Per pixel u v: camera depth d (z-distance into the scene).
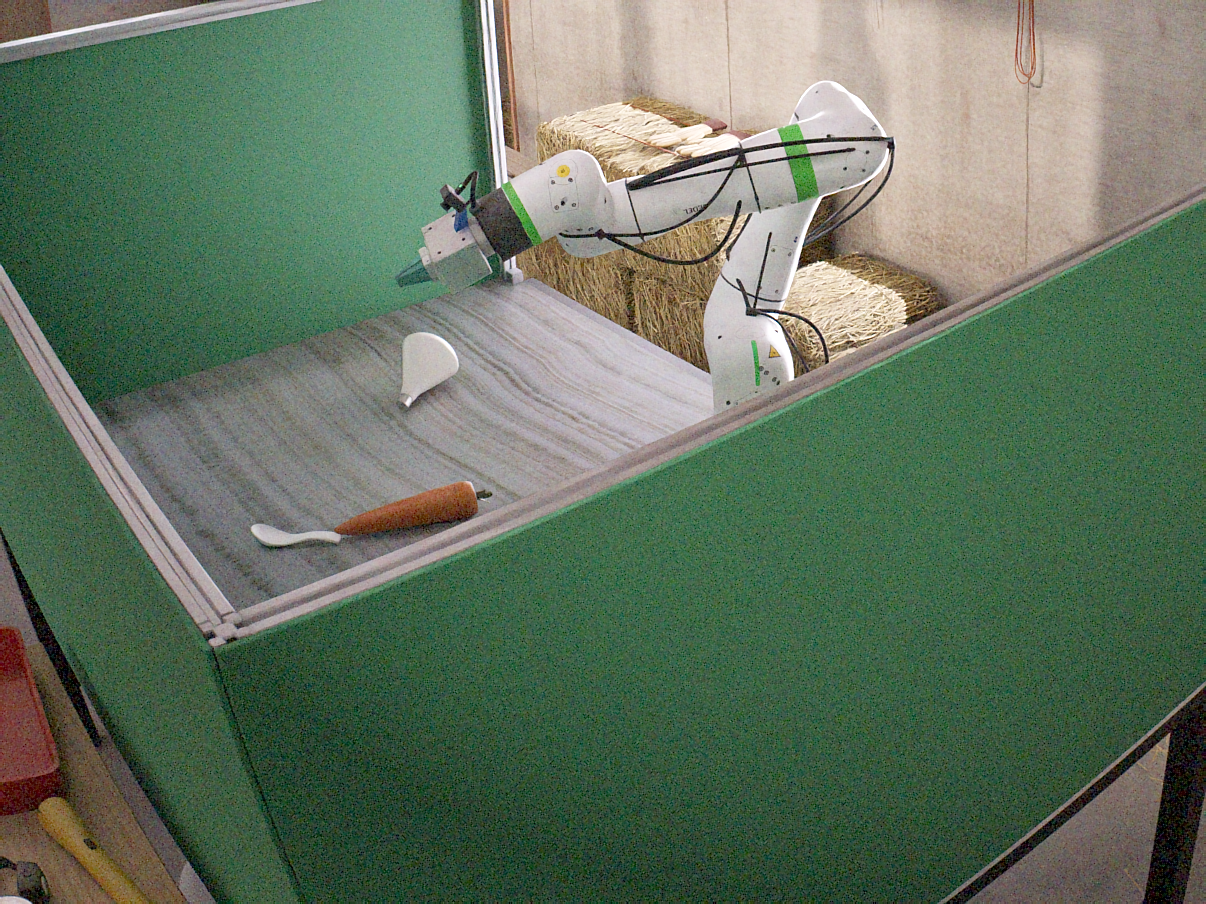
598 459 2.349
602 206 2.056
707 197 2.144
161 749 1.099
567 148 4.316
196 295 2.586
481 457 2.345
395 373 2.642
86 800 1.305
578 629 0.954
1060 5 3.409
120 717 1.314
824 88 2.370
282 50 2.660
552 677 0.942
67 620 1.450
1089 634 1.480
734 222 2.150
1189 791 1.831
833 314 3.650
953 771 1.336
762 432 1.059
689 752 1.054
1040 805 1.483
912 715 1.265
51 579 1.453
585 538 0.947
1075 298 1.338
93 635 1.248
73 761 1.370
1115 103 3.334
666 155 4.123
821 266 3.965
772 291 2.387
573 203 2.004
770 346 2.227
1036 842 1.530
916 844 1.314
